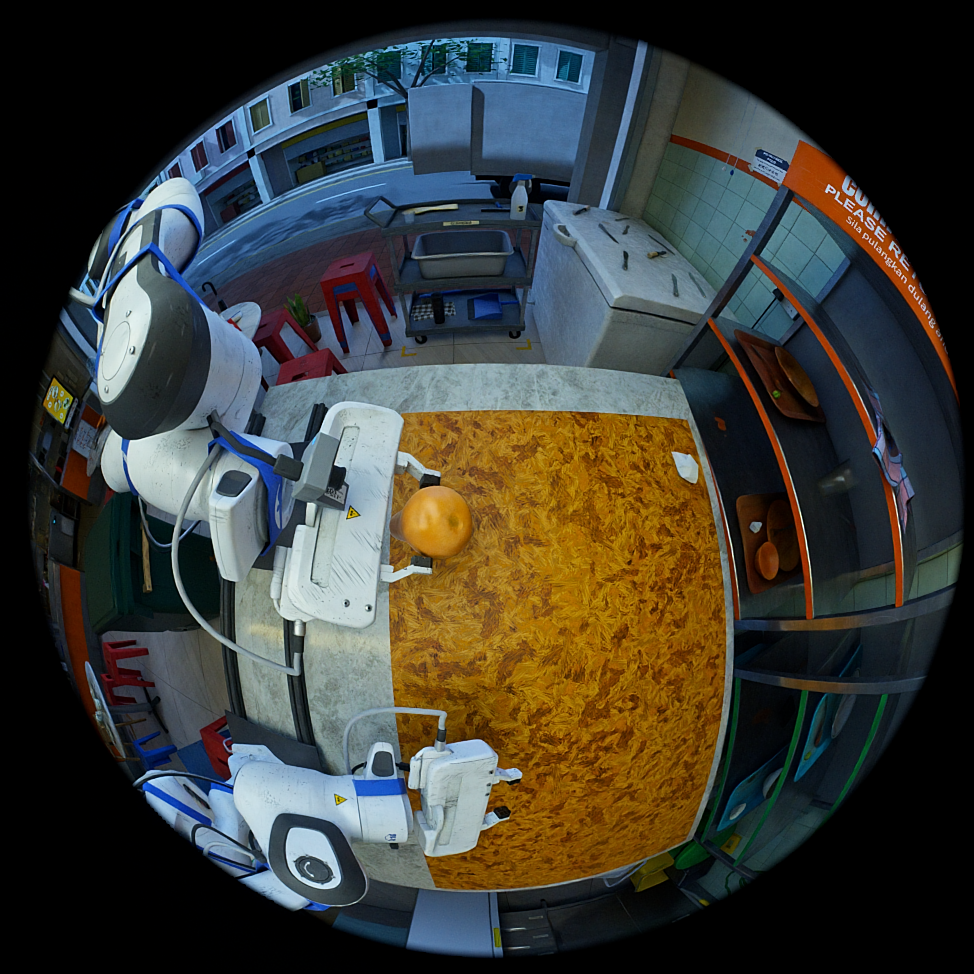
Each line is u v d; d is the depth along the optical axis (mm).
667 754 383
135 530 494
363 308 1816
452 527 241
